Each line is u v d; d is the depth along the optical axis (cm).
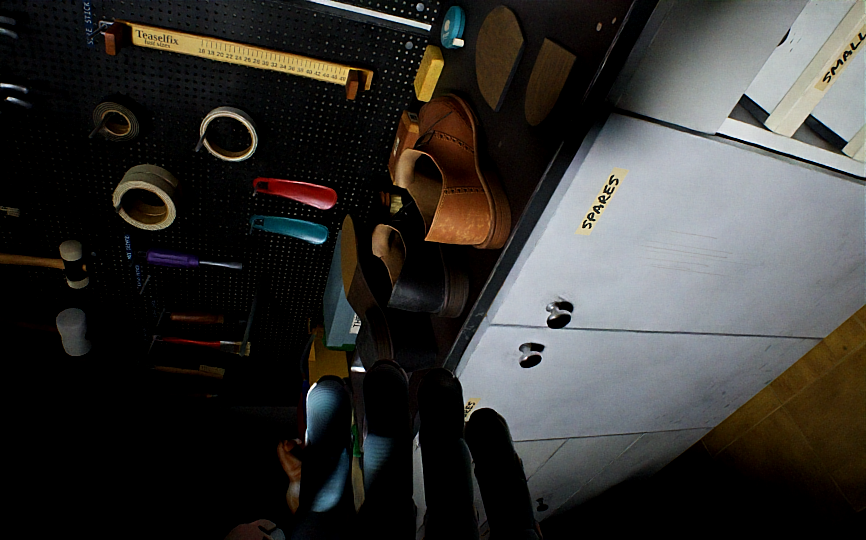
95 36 68.6
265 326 120.8
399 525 15.1
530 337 66.0
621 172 48.7
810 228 62.0
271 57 74.9
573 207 50.9
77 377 120.0
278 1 71.0
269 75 78.7
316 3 74.6
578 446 97.1
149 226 87.2
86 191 85.6
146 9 67.7
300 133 87.2
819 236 63.7
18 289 97.2
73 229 90.4
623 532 124.9
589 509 132.0
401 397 15.3
